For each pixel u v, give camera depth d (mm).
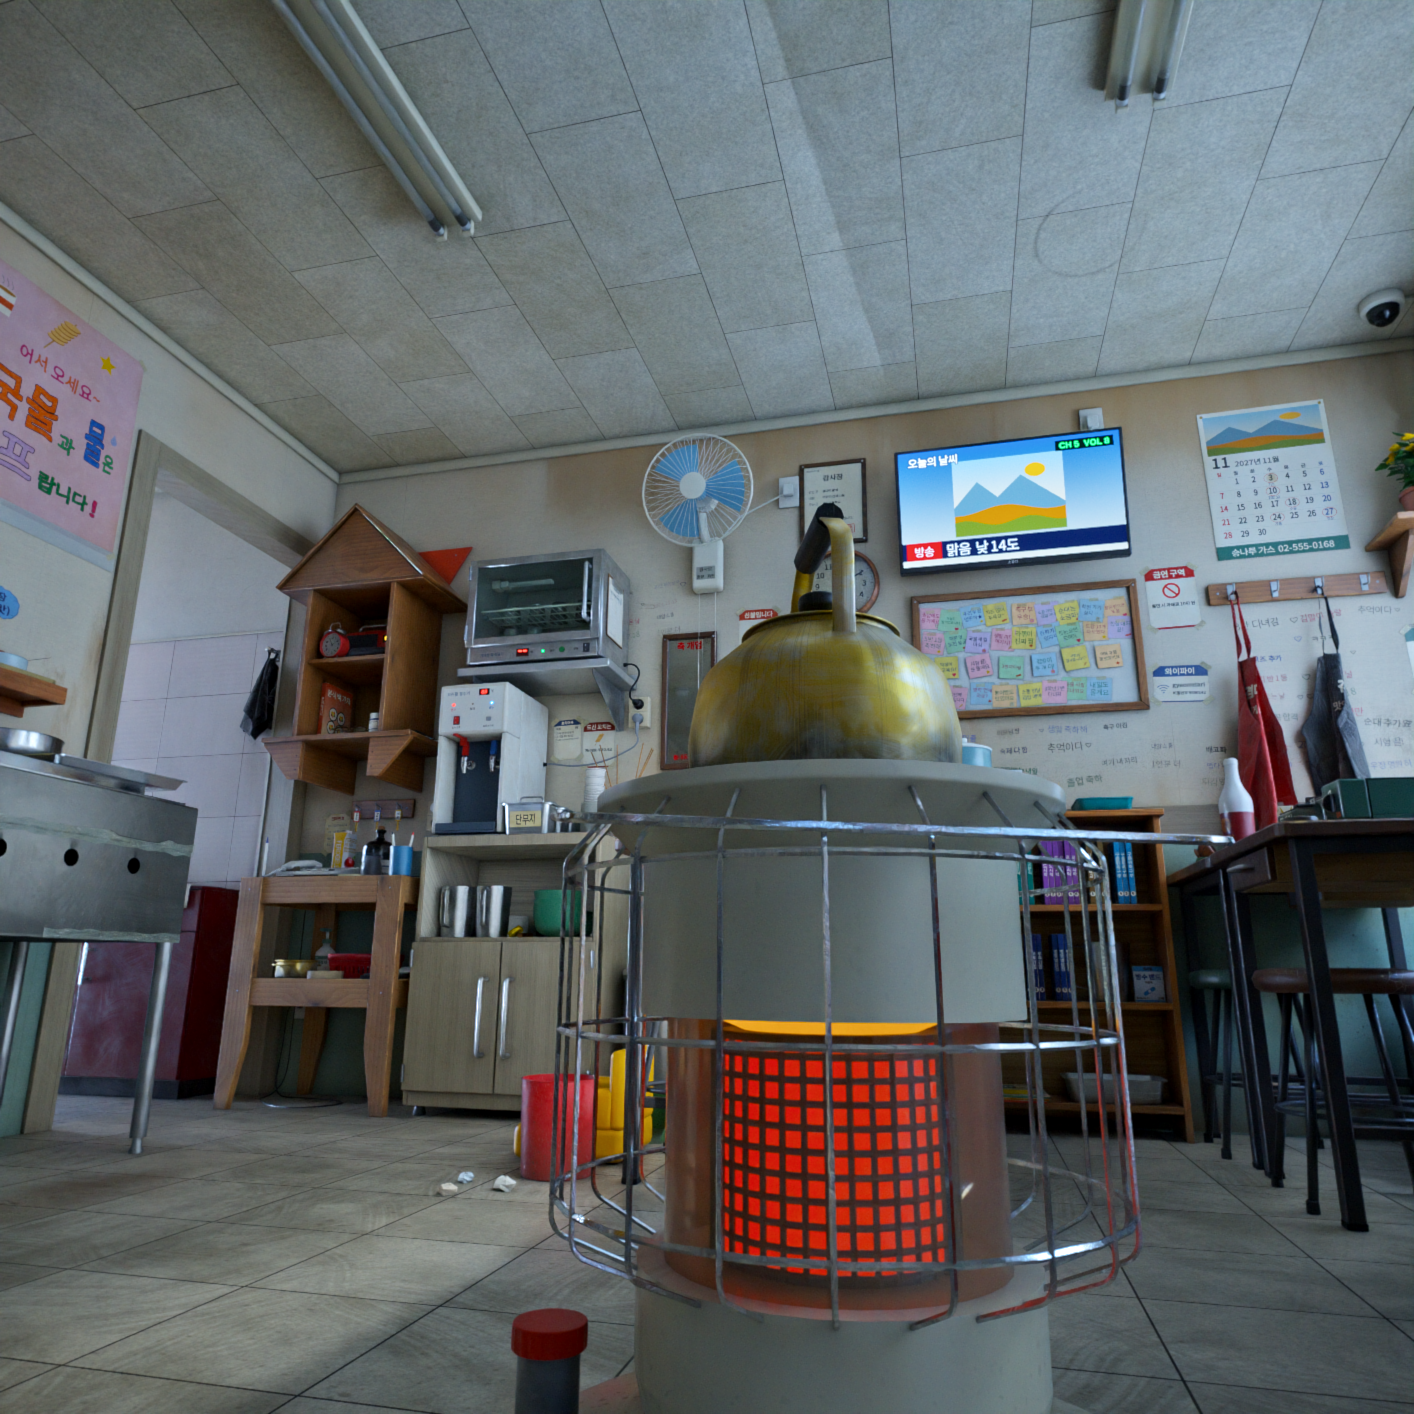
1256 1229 1758
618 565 3778
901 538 3384
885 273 2976
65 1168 2192
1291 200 2682
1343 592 3095
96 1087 3457
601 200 2705
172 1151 2409
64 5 2172
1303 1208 1923
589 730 3637
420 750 3652
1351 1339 1224
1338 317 3154
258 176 2635
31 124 2479
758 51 2264
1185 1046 2912
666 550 3743
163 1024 3408
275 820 3777
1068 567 3347
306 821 3841
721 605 3630
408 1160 2323
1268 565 3188
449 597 3737
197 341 3330
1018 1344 553
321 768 3621
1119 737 3171
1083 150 2526
